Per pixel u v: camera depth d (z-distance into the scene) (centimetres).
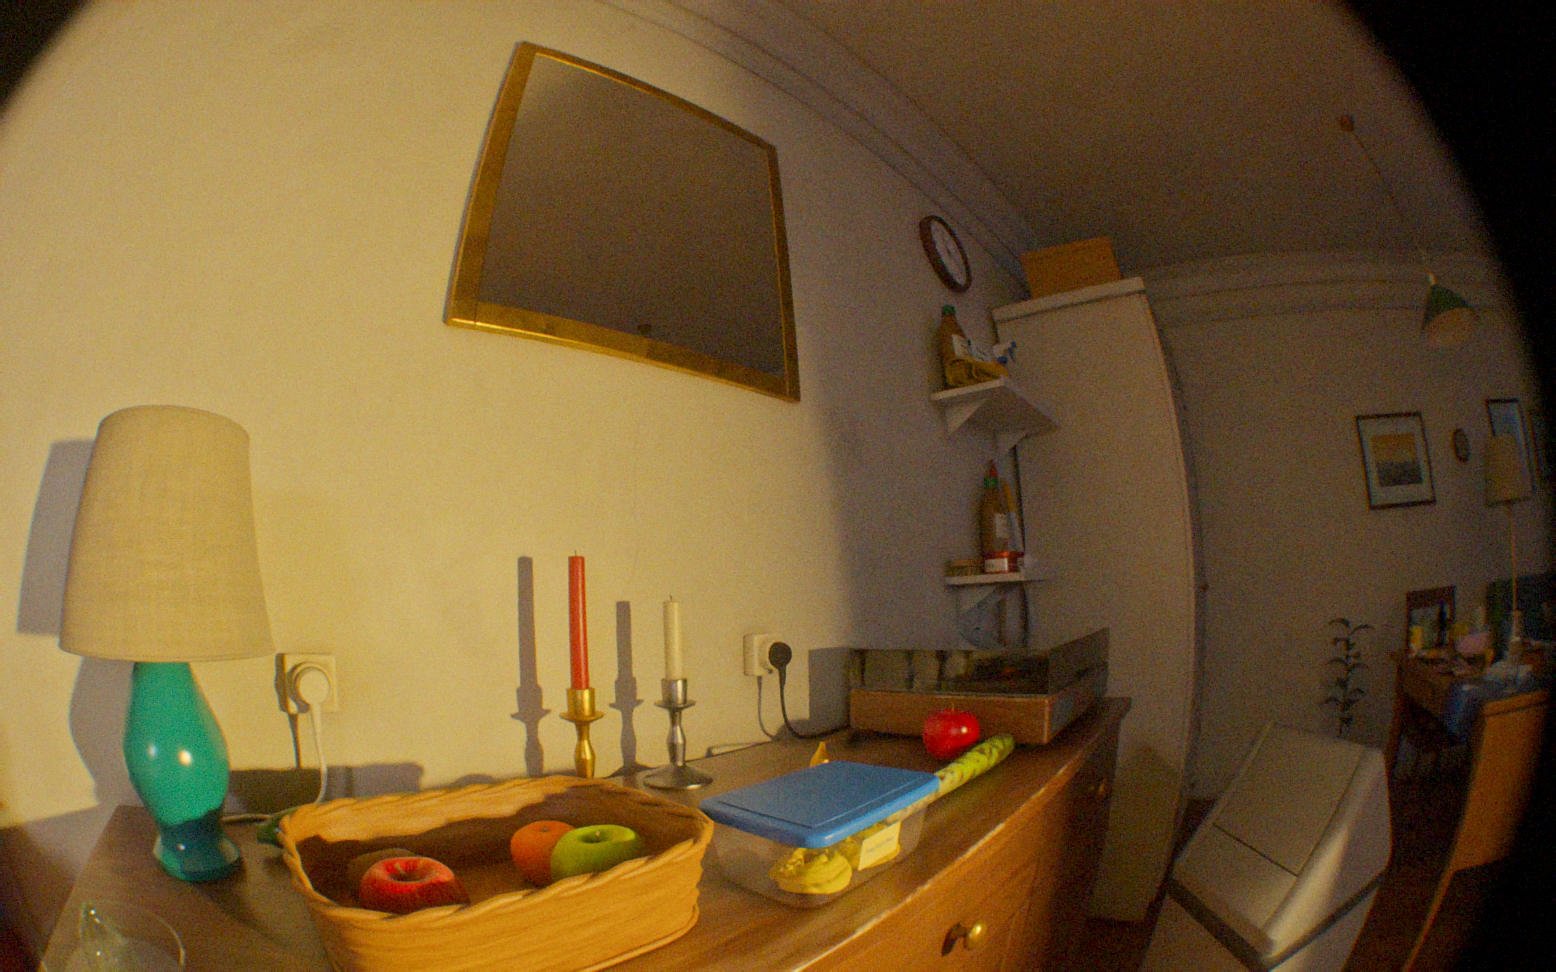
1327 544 154.4
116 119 20.8
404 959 22.4
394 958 22.2
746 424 99.4
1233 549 201.4
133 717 26.2
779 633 97.8
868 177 138.0
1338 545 148.3
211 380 46.2
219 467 31.8
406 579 63.2
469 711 67.0
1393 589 114.7
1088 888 91.4
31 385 24.3
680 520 89.4
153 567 25.2
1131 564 146.2
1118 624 148.9
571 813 49.5
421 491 64.8
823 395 113.4
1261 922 33.7
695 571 90.6
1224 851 51.3
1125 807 139.9
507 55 69.4
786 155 114.7
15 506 24.2
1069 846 75.2
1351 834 27.2
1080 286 158.5
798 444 107.4
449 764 64.5
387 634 61.2
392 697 60.8
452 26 61.2
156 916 19.0
